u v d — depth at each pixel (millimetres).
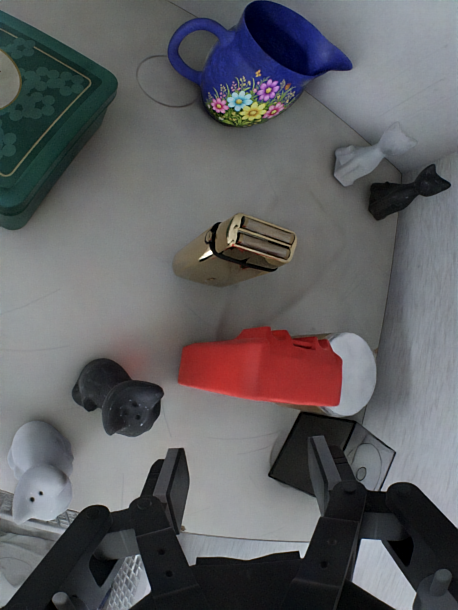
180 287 324
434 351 389
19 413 244
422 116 433
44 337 262
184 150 344
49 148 221
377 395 435
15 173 208
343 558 80
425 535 86
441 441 333
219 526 311
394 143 367
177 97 347
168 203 328
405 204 432
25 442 212
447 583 68
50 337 264
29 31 215
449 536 83
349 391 288
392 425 396
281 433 358
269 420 352
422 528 90
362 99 446
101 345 284
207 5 369
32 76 217
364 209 468
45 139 220
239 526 320
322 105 460
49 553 91
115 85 249
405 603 268
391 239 490
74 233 283
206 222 346
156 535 96
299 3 337
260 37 323
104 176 301
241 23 253
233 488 323
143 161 321
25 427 231
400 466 361
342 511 105
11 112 208
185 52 360
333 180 445
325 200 431
